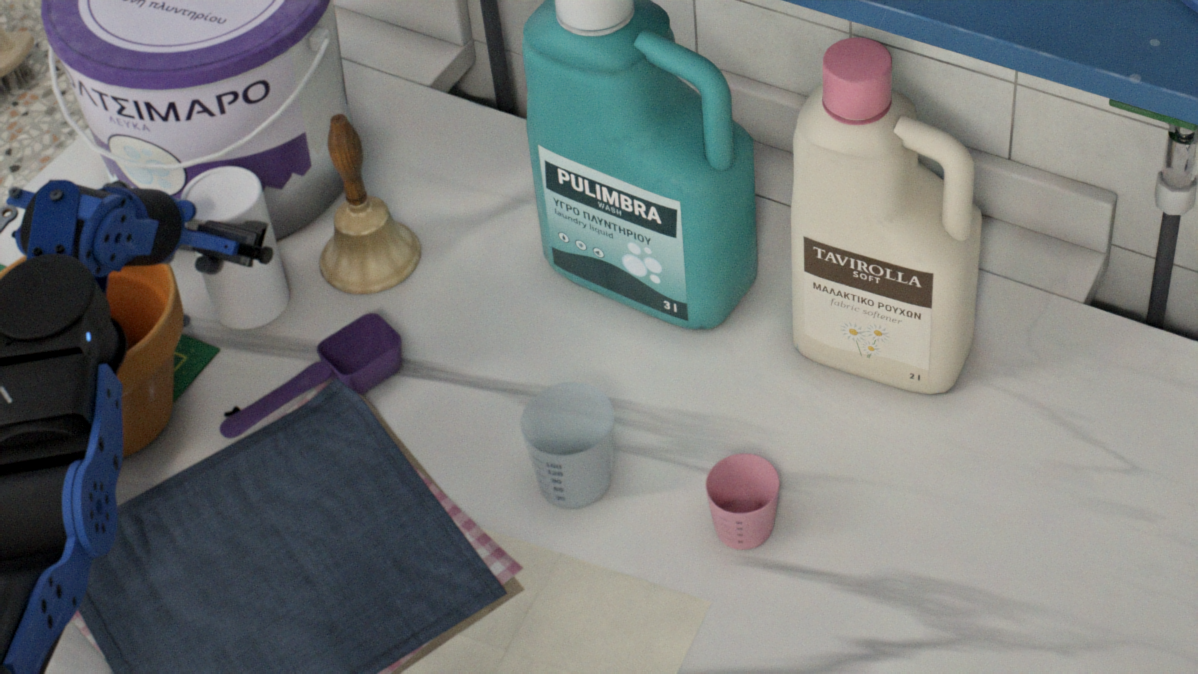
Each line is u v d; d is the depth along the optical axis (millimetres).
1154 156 1614
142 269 1489
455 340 1584
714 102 1468
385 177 1721
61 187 1319
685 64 1462
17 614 1096
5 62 1847
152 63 1513
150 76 1502
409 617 1387
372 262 1615
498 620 1391
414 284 1628
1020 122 1651
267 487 1466
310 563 1418
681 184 1496
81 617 1380
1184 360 1593
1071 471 1506
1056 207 1667
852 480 1493
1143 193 1644
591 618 1395
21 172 1782
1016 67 1249
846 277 1495
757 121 1751
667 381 1559
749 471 1456
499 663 1365
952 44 1259
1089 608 1415
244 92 1544
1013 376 1575
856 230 1461
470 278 1635
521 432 1517
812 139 1423
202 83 1515
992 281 1652
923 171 1493
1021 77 1619
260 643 1368
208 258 1434
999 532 1462
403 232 1648
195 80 1512
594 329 1597
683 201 1498
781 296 1631
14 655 1072
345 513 1451
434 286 1627
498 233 1674
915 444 1521
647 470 1494
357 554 1425
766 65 1732
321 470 1479
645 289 1584
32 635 1098
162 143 1556
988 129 1671
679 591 1414
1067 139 1641
